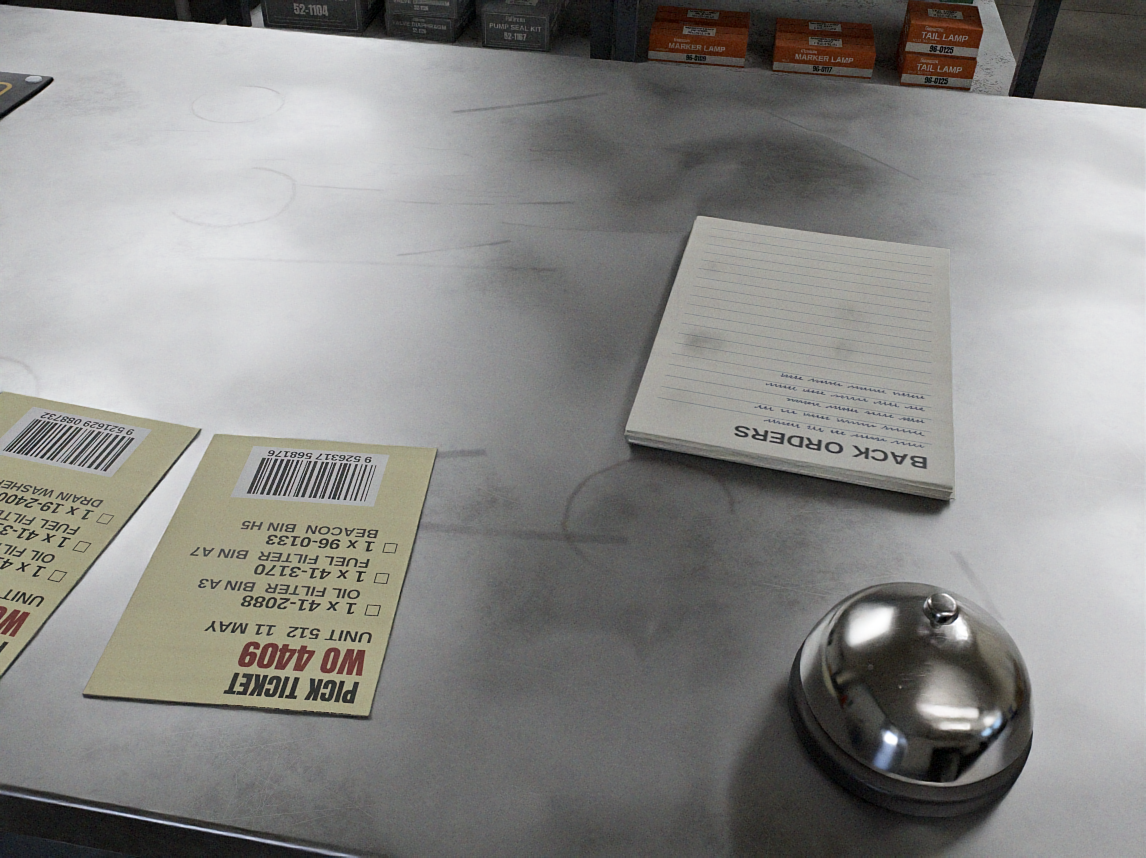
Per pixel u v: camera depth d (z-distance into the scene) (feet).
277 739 1.275
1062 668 1.381
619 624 1.419
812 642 1.287
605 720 1.305
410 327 1.926
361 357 1.855
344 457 1.652
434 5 6.833
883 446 1.658
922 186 2.384
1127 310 2.022
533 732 1.290
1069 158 2.507
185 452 1.658
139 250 2.104
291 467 1.632
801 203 2.311
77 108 2.592
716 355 1.830
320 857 1.180
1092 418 1.772
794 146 2.523
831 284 2.009
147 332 1.896
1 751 1.254
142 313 1.940
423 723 1.296
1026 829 1.208
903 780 1.186
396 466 1.639
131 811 1.202
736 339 1.868
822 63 6.630
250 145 2.462
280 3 6.988
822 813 1.218
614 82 2.785
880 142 2.549
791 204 2.307
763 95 2.744
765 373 1.796
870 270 2.048
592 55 6.719
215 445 1.666
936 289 2.000
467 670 1.357
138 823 1.205
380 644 1.380
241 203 2.256
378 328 1.922
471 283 2.041
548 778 1.244
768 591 1.469
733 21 6.901
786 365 1.814
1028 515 1.594
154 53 2.863
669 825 1.202
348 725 1.292
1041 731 1.308
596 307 1.989
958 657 1.187
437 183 2.343
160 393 1.767
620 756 1.268
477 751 1.269
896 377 1.795
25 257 2.075
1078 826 1.213
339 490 1.596
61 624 1.398
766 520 1.574
